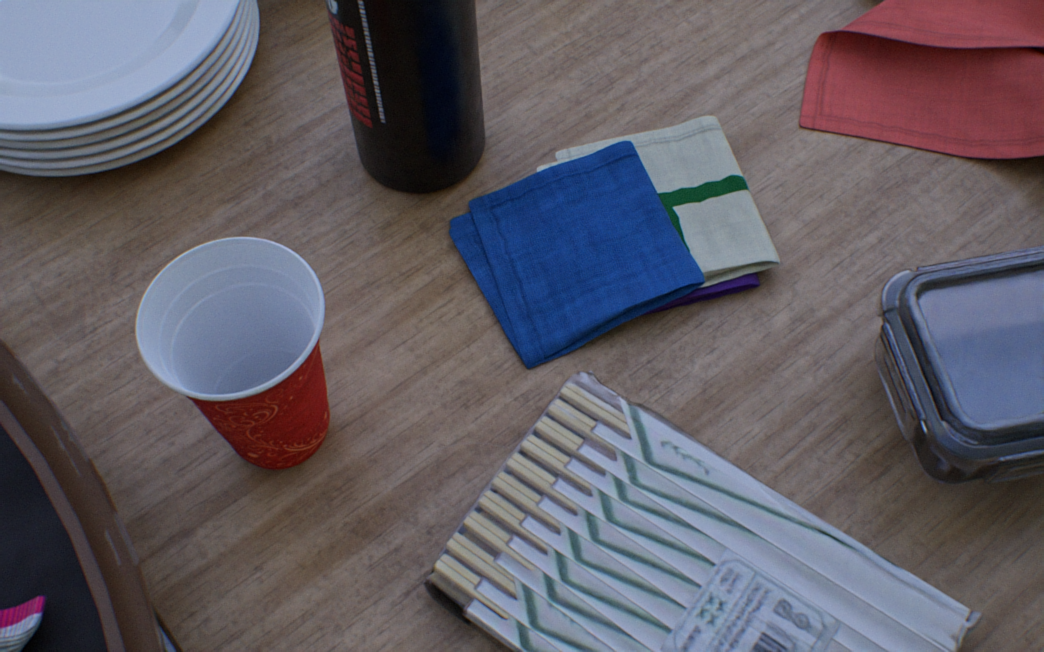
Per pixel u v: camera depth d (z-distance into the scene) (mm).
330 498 586
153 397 615
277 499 586
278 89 719
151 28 682
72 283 651
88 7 691
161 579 566
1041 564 565
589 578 540
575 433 587
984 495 583
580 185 664
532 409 609
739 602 533
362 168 688
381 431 604
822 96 710
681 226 655
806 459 594
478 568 545
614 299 623
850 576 539
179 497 587
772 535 549
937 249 656
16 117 635
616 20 745
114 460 598
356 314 639
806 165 686
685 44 734
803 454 595
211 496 587
